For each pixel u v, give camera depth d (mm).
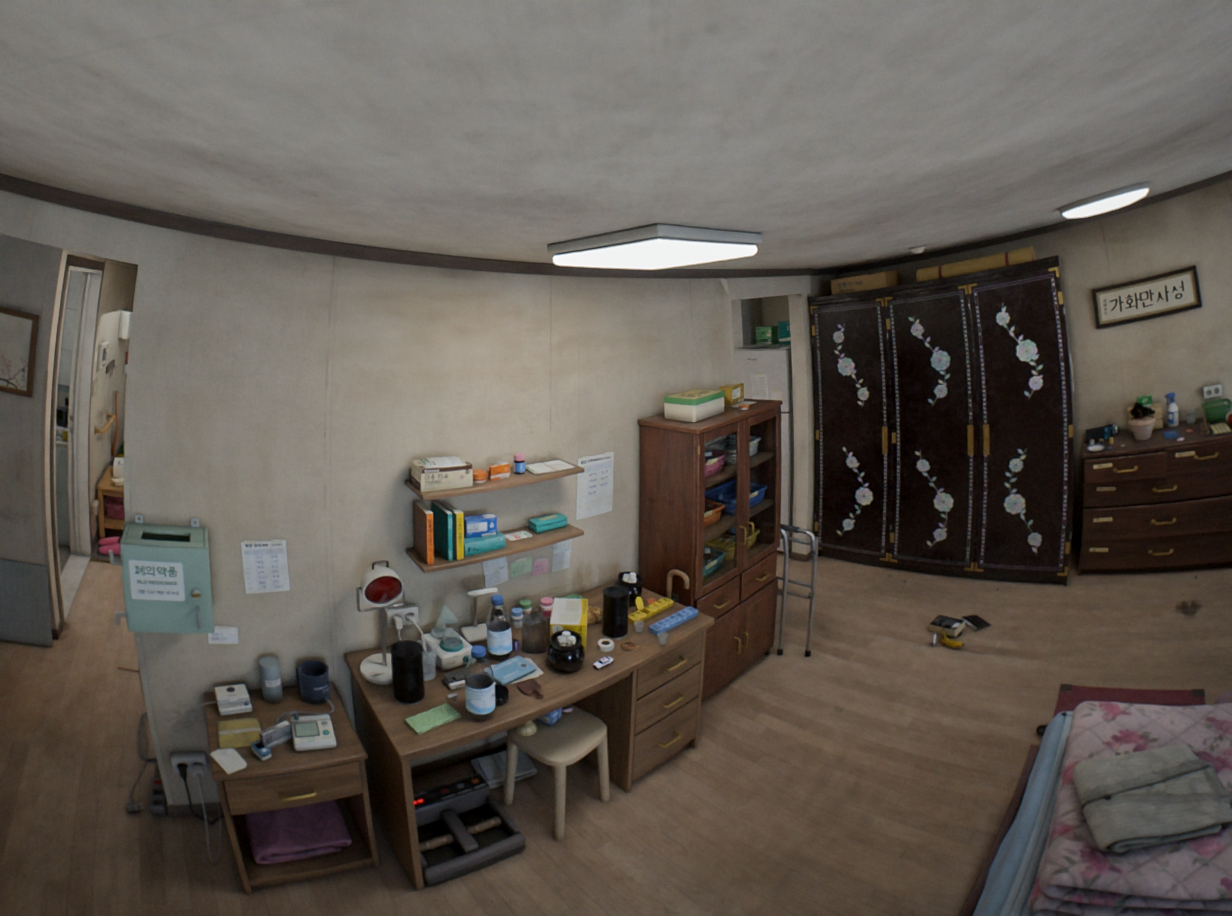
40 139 675
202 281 1366
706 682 1385
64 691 734
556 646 1141
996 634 1189
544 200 930
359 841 547
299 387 1427
